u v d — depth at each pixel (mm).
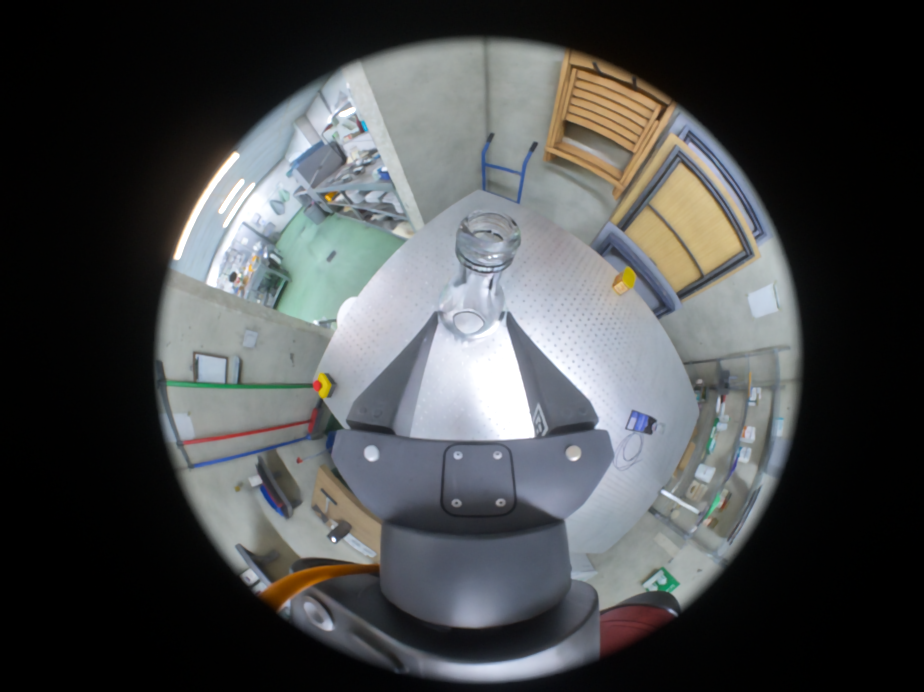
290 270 1666
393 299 549
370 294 555
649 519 504
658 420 477
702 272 249
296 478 582
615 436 486
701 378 737
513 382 516
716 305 297
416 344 117
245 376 293
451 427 510
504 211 571
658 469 447
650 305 750
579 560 613
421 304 543
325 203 1196
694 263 280
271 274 1756
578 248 548
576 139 257
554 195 821
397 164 422
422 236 570
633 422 450
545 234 556
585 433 58
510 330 156
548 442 56
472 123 324
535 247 551
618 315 522
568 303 530
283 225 1792
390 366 97
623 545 493
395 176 528
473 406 514
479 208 576
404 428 80
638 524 570
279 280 1433
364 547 454
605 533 425
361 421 65
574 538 439
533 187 851
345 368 536
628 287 453
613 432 488
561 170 566
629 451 475
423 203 801
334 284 1542
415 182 605
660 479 435
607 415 496
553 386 87
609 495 459
